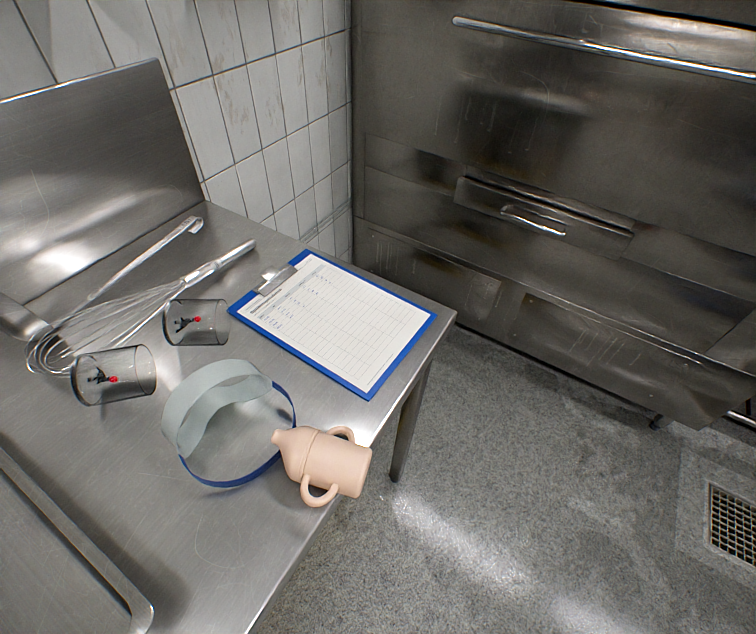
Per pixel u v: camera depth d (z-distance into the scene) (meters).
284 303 0.743
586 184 1.069
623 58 0.825
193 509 0.503
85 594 0.438
